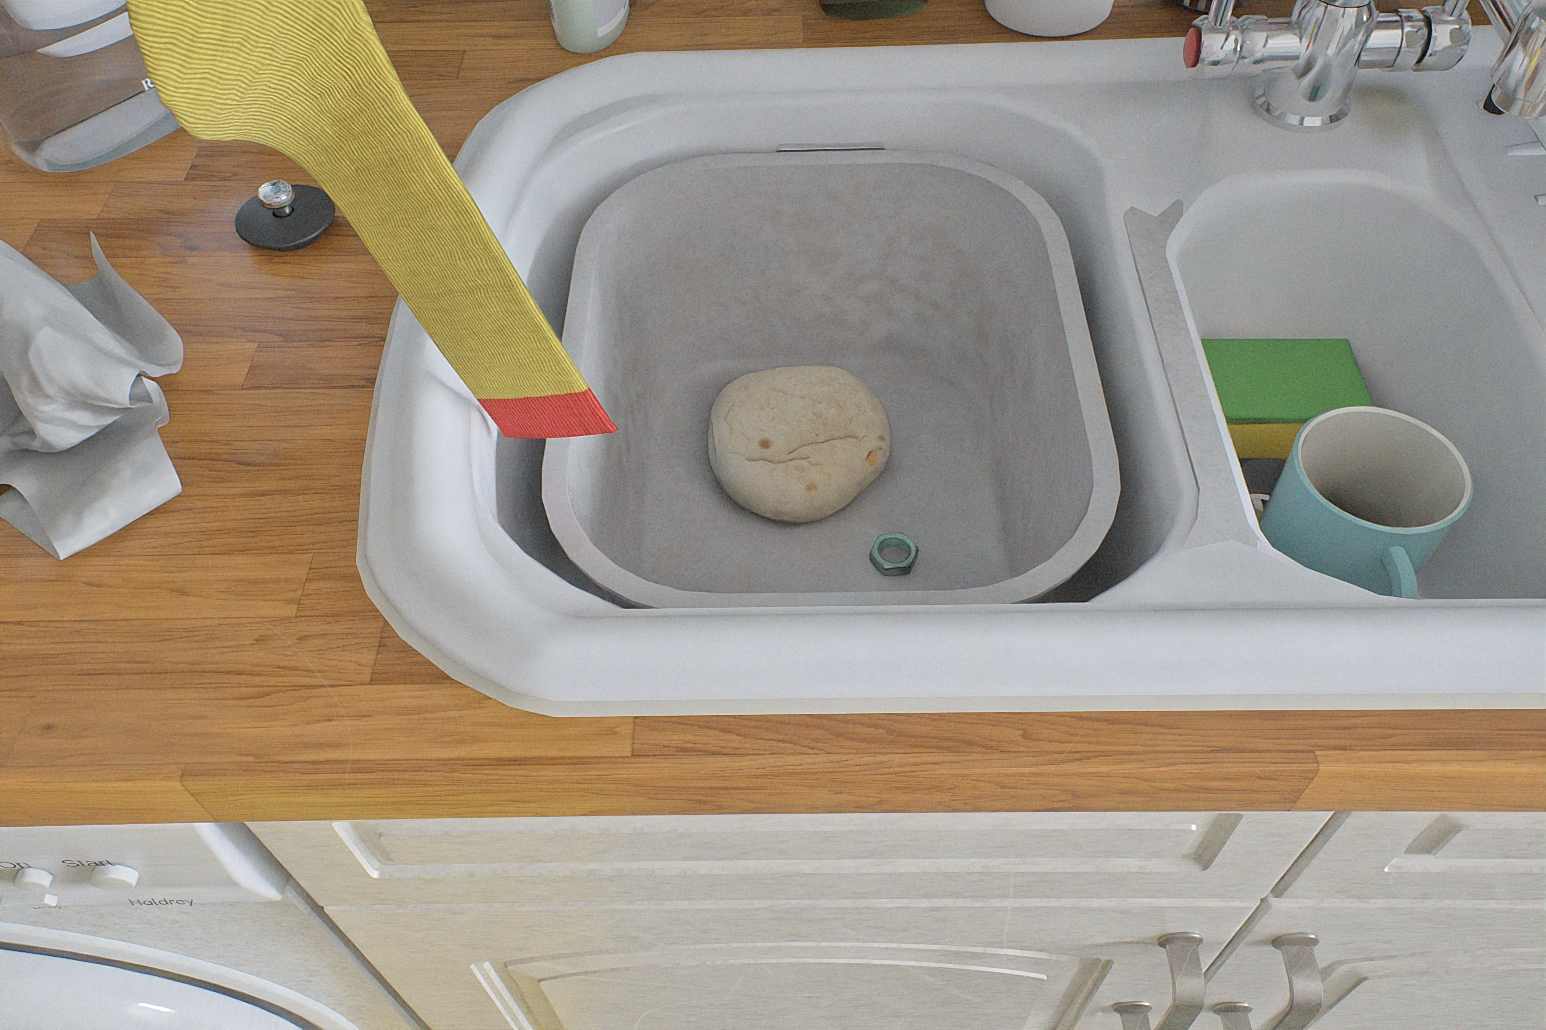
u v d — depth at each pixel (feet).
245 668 1.643
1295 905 2.073
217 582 1.733
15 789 1.554
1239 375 2.316
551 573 1.719
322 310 2.086
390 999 2.633
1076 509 1.987
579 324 2.154
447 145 2.375
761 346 2.764
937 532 2.476
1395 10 2.224
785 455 2.438
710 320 2.695
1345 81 2.236
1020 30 2.558
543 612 1.622
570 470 1.965
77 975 2.308
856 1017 2.616
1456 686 1.553
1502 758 1.516
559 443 1.979
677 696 1.574
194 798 1.580
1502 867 1.945
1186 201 2.224
